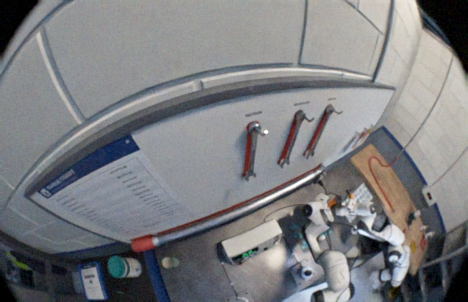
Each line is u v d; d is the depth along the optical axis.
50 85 0.071
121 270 0.486
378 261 0.676
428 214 0.482
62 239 0.326
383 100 0.488
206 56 0.171
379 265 0.647
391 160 1.056
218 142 0.289
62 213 0.214
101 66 0.111
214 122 0.247
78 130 0.154
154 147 0.232
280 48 0.192
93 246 0.500
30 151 0.092
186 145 0.261
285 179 0.637
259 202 0.621
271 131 0.328
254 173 0.418
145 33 0.110
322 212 0.612
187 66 0.173
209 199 0.476
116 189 0.259
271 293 0.632
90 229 0.328
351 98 0.348
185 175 0.327
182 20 0.116
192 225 0.576
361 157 1.190
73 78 0.094
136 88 0.164
